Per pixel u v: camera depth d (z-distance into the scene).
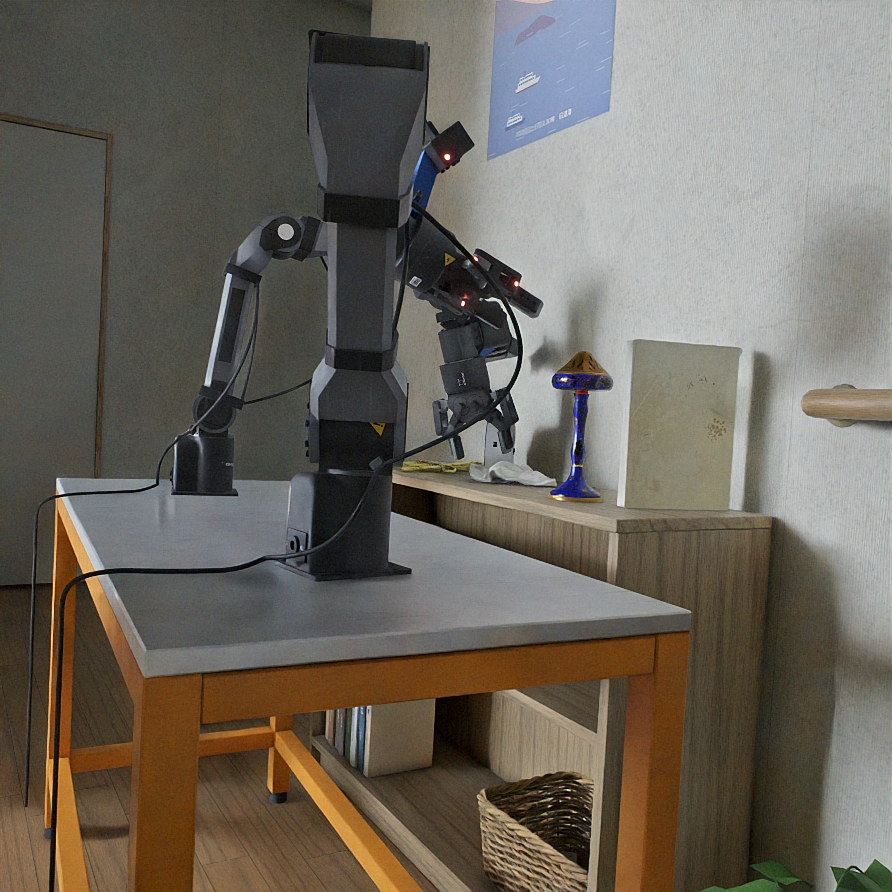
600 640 0.637
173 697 0.499
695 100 1.232
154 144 3.293
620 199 1.364
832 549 1.023
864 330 0.995
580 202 1.451
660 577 0.997
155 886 0.501
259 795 1.605
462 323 1.384
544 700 1.092
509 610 0.639
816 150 1.057
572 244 1.467
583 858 1.299
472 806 1.462
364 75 0.591
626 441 1.082
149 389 3.340
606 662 0.639
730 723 1.071
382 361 0.690
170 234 3.343
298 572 0.728
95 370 3.236
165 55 3.293
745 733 1.086
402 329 2.008
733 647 1.065
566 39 1.494
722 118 1.187
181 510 1.094
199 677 0.505
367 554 0.740
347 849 1.427
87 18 3.151
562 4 1.507
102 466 3.273
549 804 1.317
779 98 1.106
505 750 1.573
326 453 0.741
